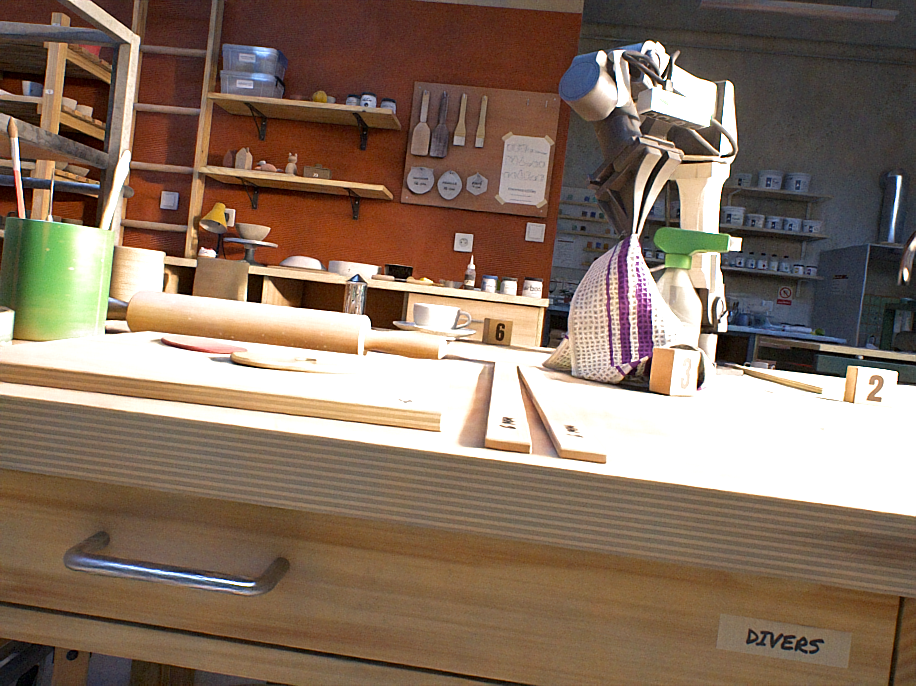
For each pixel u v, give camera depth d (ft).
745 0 13.043
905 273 5.378
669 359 2.228
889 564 0.995
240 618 1.226
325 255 9.484
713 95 3.167
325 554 1.211
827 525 1.001
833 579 1.002
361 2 9.391
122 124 3.962
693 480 1.049
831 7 12.918
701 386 2.307
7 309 1.607
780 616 1.149
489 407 1.441
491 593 1.188
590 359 2.606
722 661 1.158
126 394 1.199
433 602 1.197
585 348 2.576
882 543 0.996
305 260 8.662
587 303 2.540
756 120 16.663
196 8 9.579
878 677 1.138
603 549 1.028
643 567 1.166
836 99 16.503
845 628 1.141
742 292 16.755
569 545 1.033
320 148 9.467
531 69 9.217
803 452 1.430
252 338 2.158
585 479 1.029
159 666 4.116
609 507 1.027
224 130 9.574
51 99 8.052
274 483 1.068
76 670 2.290
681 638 1.163
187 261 7.999
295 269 7.920
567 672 1.180
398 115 9.372
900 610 1.142
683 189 3.374
